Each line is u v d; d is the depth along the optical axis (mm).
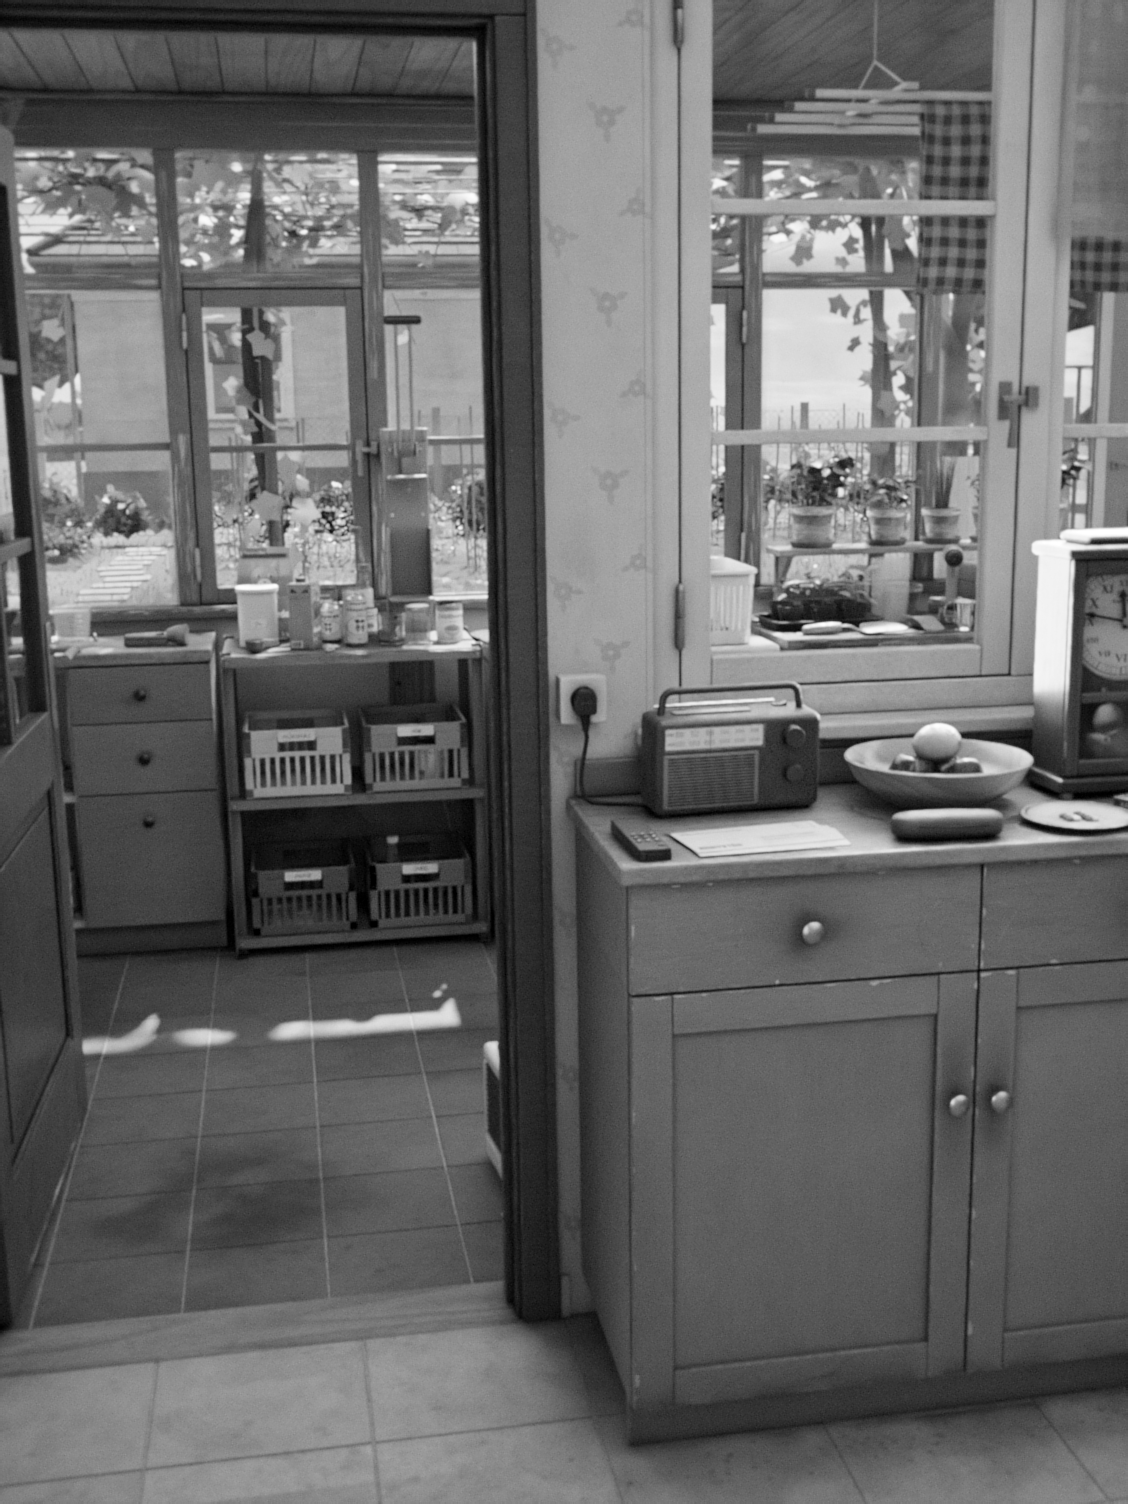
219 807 4712
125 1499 2338
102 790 4572
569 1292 2782
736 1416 2460
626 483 2549
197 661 4550
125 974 4559
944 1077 2366
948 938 2326
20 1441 2475
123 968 4610
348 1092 3737
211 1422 2515
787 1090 2337
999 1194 2419
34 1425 2514
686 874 2224
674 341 2550
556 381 2501
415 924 4742
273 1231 3103
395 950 4734
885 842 2313
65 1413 2543
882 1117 2371
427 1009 4253
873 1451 2419
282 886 4654
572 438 2521
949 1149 2390
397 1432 2483
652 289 2529
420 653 4594
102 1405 2562
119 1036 4100
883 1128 2374
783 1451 2422
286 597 4797
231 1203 3217
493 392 2515
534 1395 2571
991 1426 2474
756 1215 2366
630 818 2391
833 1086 2348
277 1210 3186
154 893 4651
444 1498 2329
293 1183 3297
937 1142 2385
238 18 2338
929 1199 2409
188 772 4603
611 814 2500
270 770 4913
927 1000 2339
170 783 4600
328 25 2389
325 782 4767
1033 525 2707
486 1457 2420
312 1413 2533
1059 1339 2485
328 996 4360
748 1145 2343
